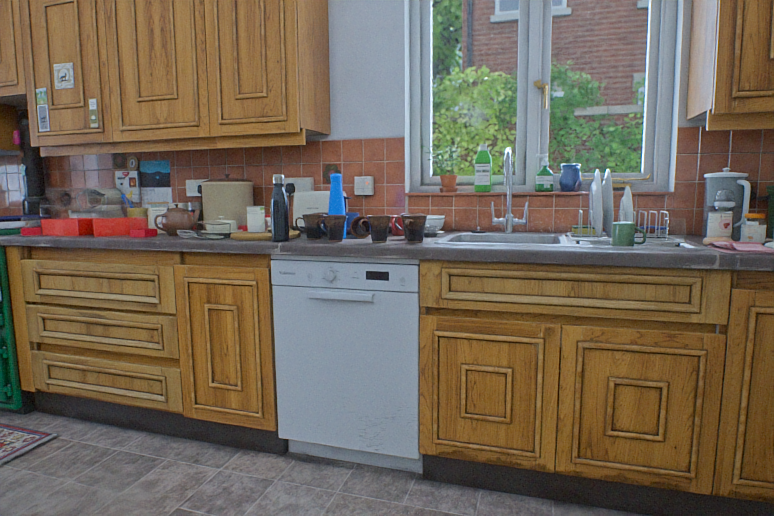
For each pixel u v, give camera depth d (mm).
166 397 2168
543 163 2211
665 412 1564
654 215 2073
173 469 1994
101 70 2410
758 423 1493
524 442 1720
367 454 2018
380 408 1882
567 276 1603
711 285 1485
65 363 2329
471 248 1669
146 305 2140
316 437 1982
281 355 1982
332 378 1927
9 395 2417
